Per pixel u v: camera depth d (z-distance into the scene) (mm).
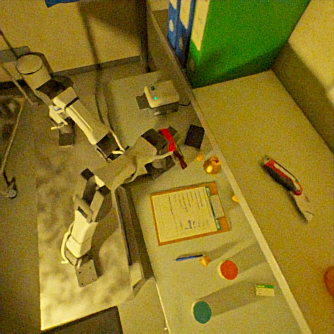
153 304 1549
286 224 450
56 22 1965
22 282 1585
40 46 2101
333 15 446
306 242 436
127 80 1257
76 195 556
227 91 603
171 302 793
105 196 500
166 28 714
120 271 804
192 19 512
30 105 2279
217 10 422
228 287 819
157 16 740
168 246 876
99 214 544
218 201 944
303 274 411
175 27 605
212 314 781
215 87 609
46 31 2003
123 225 1555
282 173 477
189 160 1046
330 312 385
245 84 617
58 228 864
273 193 479
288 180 470
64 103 653
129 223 1642
